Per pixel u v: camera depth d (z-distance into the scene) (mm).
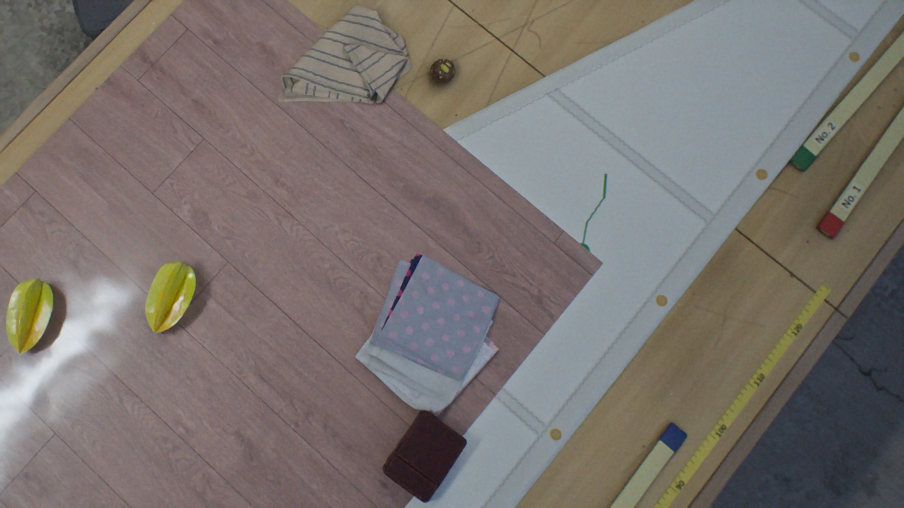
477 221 1420
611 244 1411
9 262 1409
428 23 1499
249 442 1345
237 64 1483
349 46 1463
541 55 1485
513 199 1428
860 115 1458
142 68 1482
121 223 1422
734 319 1384
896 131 1445
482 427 1349
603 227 1418
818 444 2108
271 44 1490
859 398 2132
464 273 1401
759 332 1379
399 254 1409
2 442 1347
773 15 1498
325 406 1356
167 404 1358
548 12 1502
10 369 1371
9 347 1379
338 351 1375
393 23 1499
